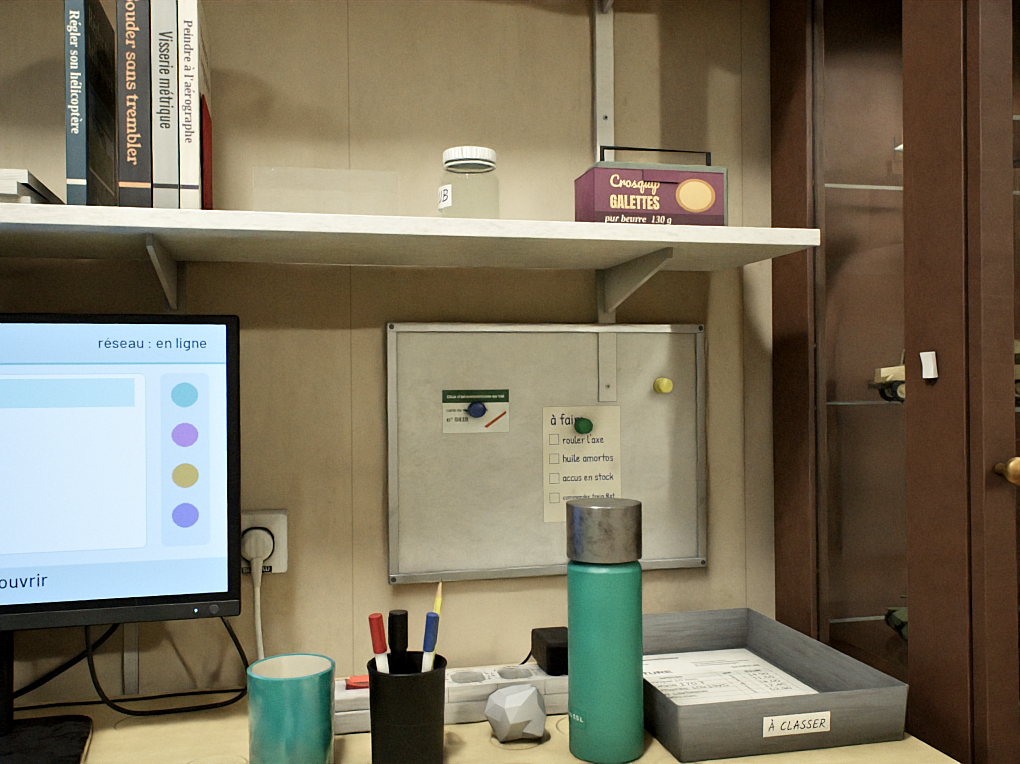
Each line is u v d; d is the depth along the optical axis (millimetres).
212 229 881
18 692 1009
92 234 906
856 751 902
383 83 1171
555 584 1218
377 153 1169
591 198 999
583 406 1217
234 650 1127
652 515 1238
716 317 1271
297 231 898
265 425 1136
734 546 1275
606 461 1223
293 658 905
